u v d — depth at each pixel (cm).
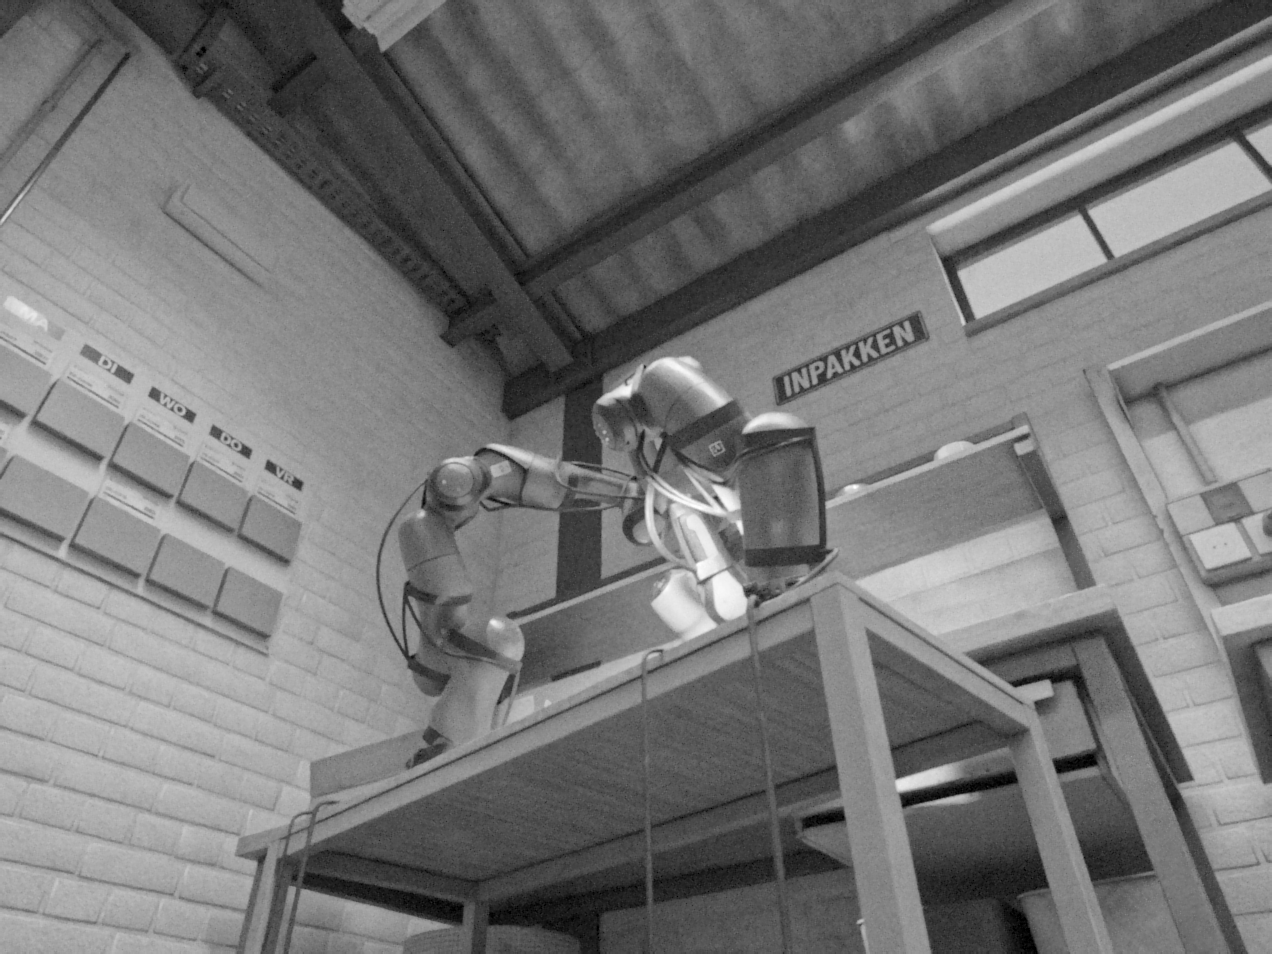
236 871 195.3
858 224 297.1
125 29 261.2
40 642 177.8
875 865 66.6
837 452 259.4
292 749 219.6
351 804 127.7
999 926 129.2
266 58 314.1
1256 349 195.1
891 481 195.6
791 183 312.8
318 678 234.8
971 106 285.9
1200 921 92.4
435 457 314.9
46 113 223.3
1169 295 224.0
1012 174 278.3
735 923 201.6
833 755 116.0
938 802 118.3
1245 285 213.5
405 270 335.2
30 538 182.8
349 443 278.7
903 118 290.3
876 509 202.6
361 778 191.9
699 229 327.7
